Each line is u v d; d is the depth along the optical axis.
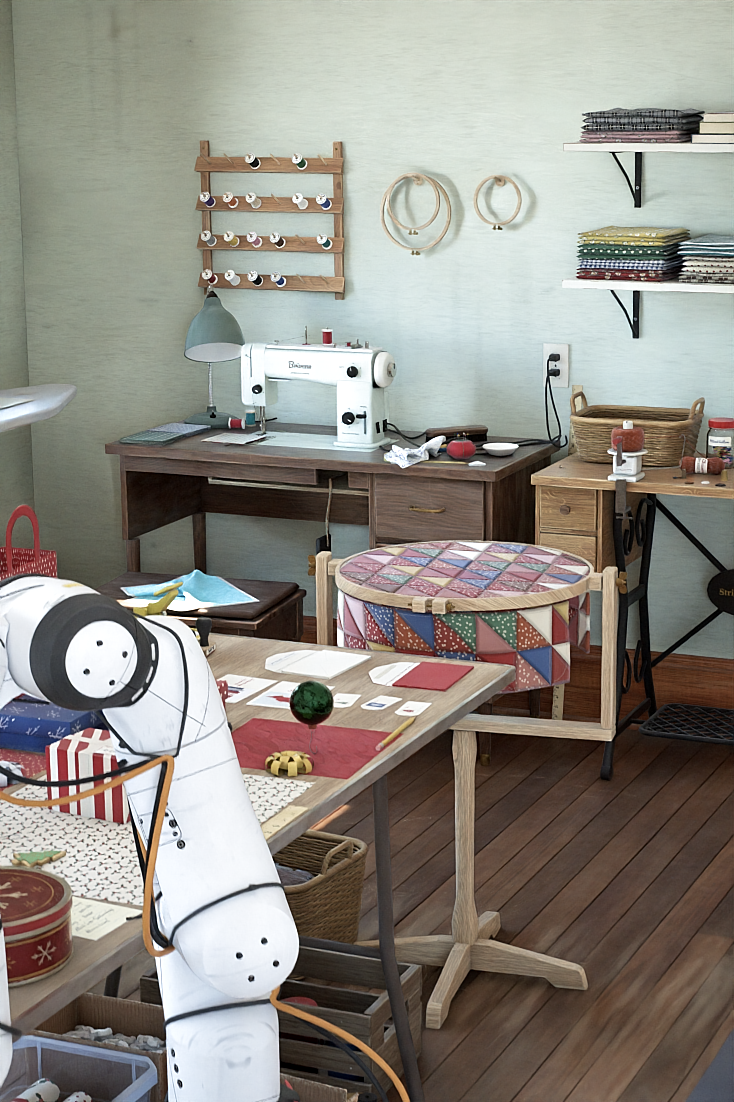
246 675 3.691
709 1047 3.982
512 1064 3.924
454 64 5.709
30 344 6.416
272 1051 2.157
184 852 2.061
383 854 3.601
